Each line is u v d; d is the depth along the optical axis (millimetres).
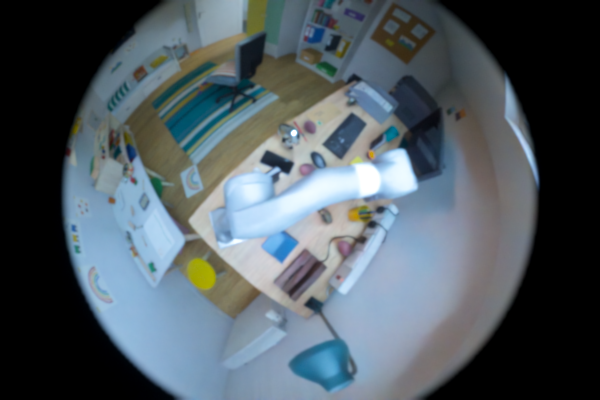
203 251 1132
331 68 1733
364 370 160
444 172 473
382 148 809
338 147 715
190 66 1479
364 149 773
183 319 575
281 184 642
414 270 344
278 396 147
